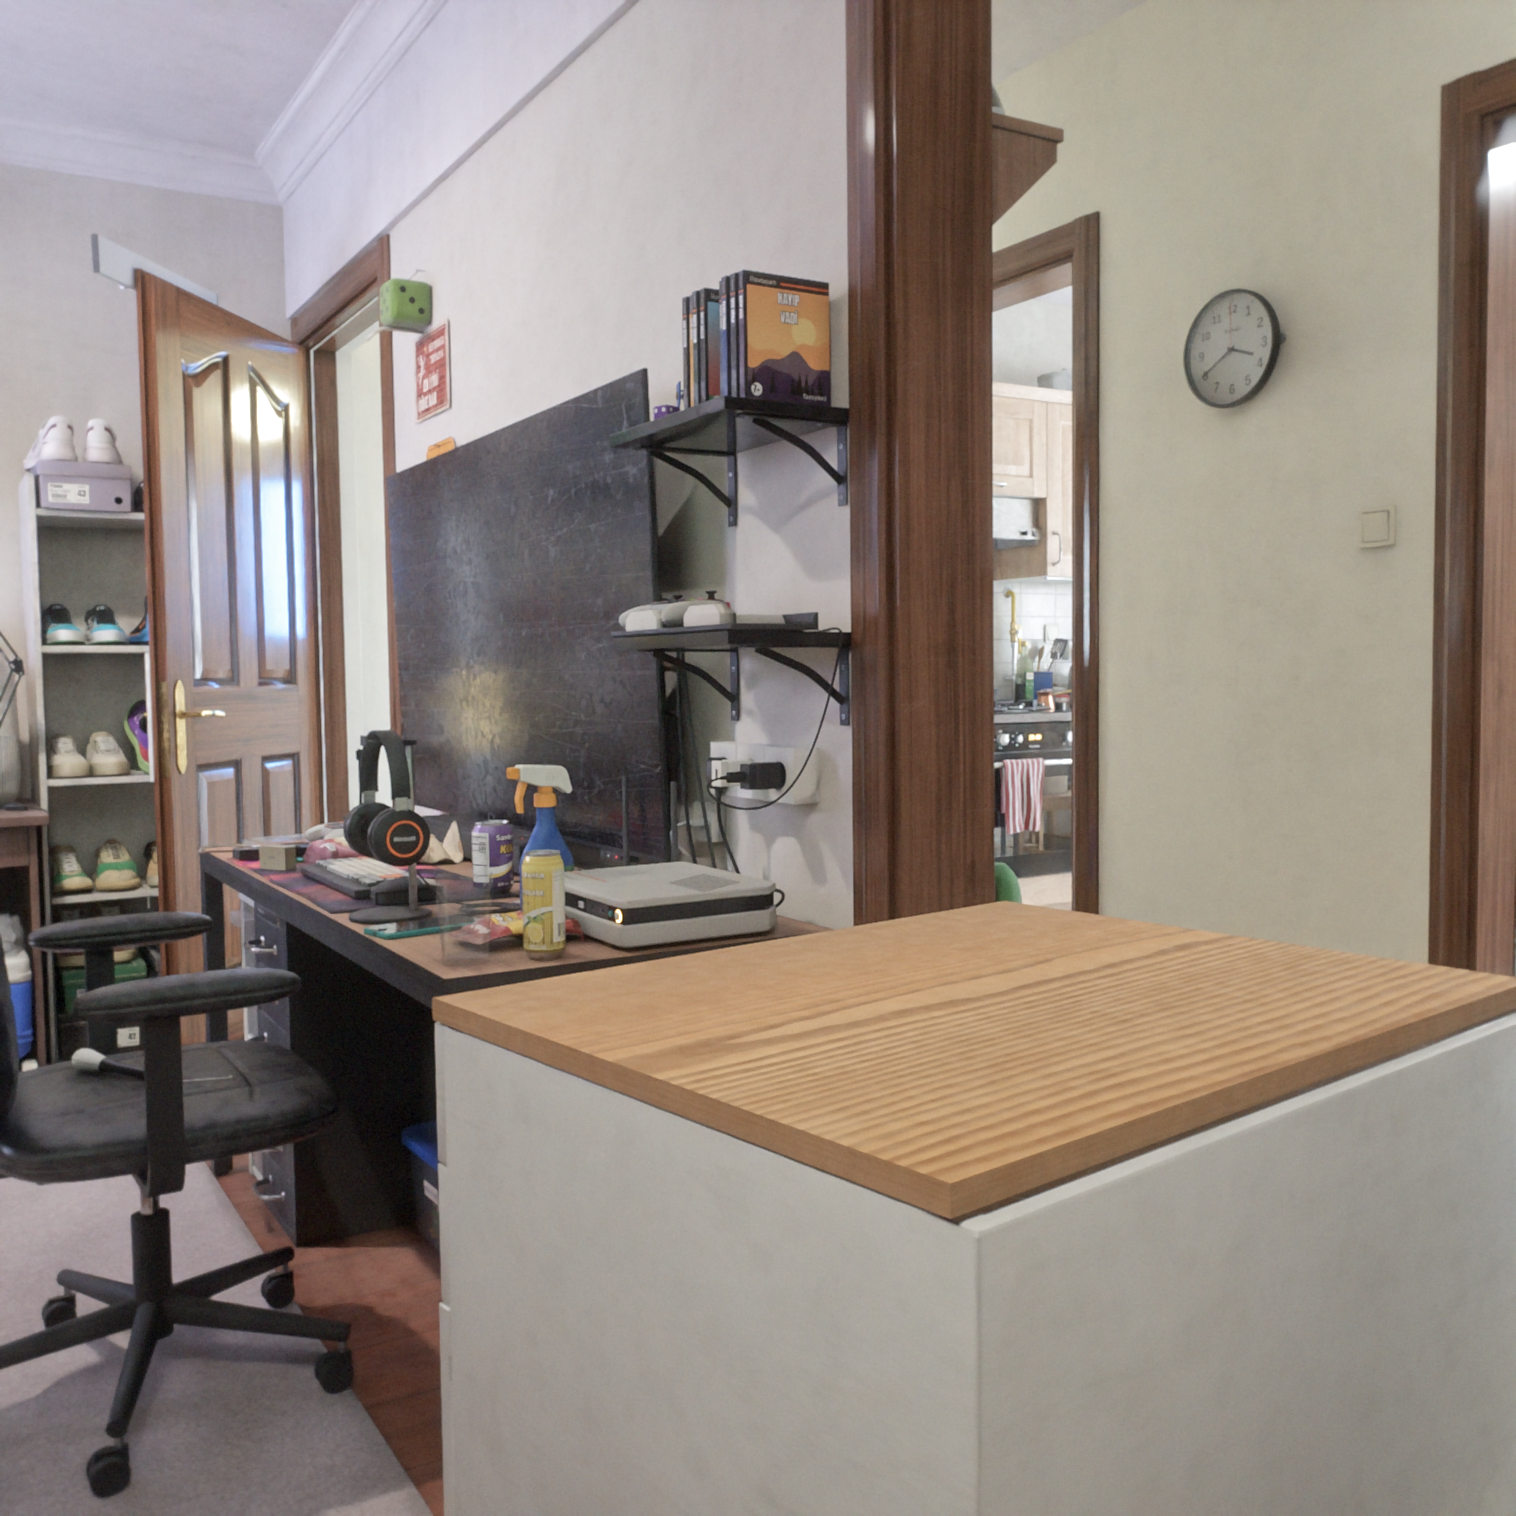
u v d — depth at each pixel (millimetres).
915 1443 816
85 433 4225
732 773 1999
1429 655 2860
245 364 4047
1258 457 3196
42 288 4150
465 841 2754
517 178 2895
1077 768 3708
